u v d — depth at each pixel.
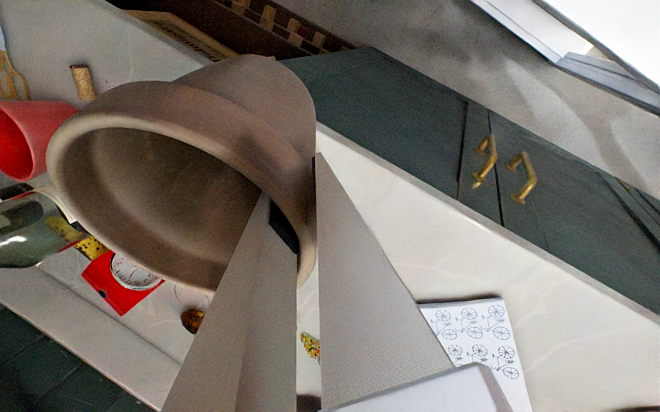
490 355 0.449
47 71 0.529
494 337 0.436
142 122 0.111
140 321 0.722
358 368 0.068
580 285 0.390
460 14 1.102
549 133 1.152
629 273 0.501
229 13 0.853
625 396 0.426
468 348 0.459
